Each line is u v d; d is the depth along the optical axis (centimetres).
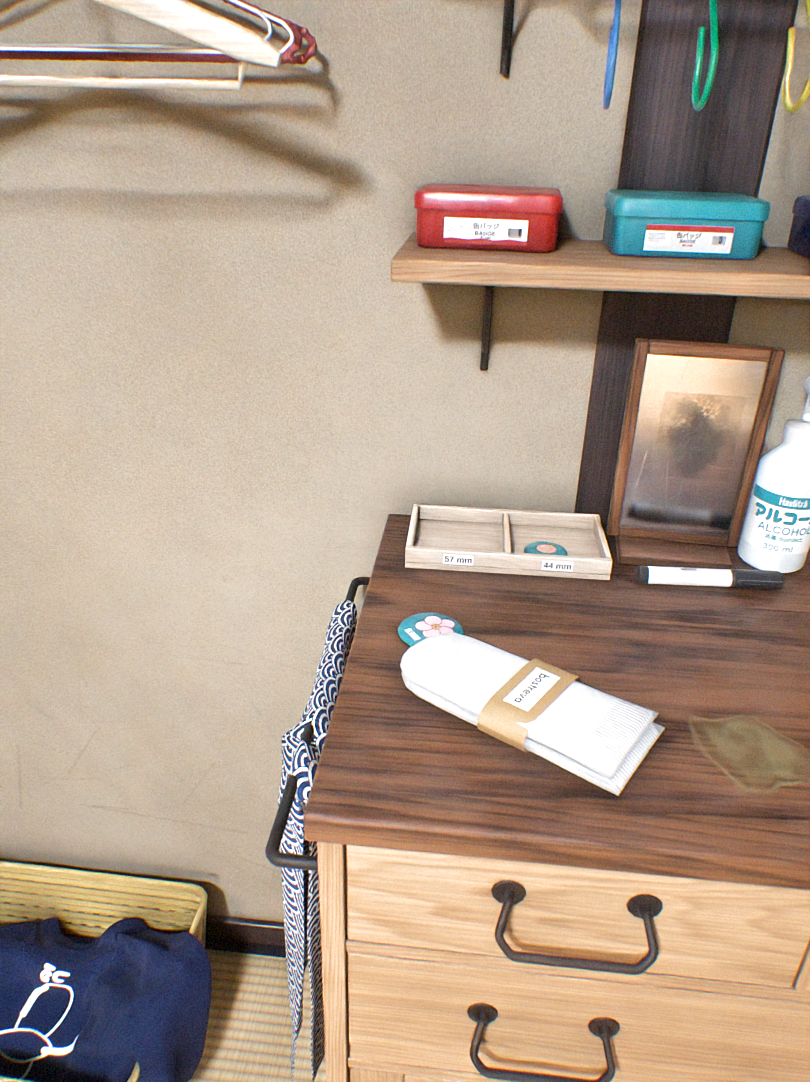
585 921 55.4
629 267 63.2
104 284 84.4
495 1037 62.4
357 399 87.3
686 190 74.3
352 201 78.2
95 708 111.8
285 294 82.9
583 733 55.4
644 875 52.8
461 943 57.7
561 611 73.9
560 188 75.8
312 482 92.4
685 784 54.9
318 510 94.0
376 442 89.4
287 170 77.5
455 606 74.2
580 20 69.6
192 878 126.0
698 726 60.2
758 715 61.5
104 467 94.3
